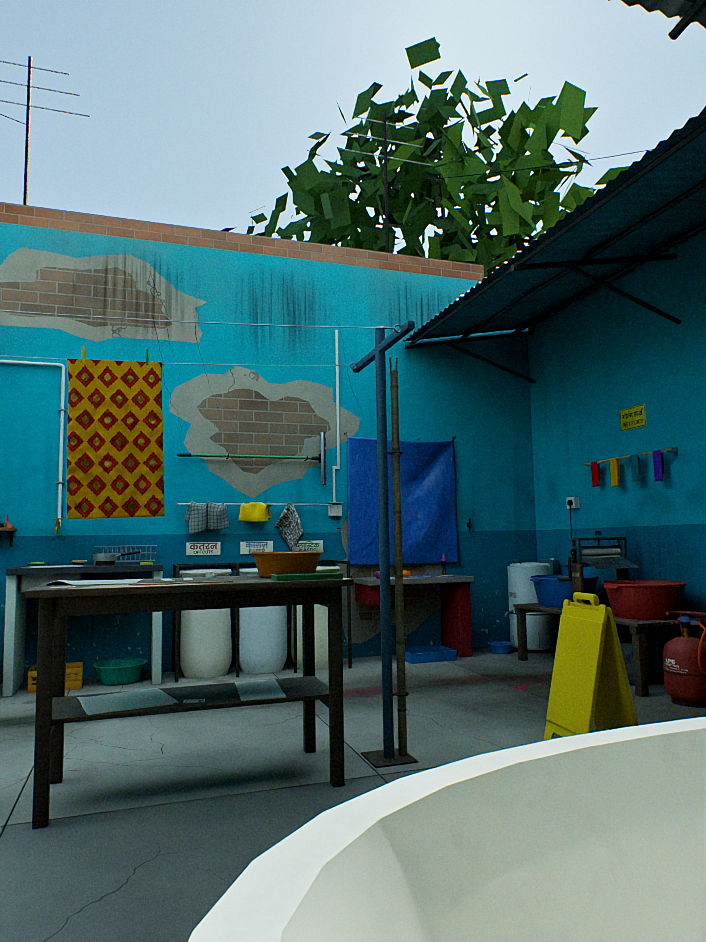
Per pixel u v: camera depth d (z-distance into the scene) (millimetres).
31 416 4373
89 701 2308
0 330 4366
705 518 3861
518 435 5543
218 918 134
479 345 5512
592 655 2621
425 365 5333
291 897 141
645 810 235
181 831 1979
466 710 3327
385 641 2638
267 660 4351
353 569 4968
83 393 2646
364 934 153
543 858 209
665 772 246
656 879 225
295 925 134
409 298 5349
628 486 4473
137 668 4118
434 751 2690
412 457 5141
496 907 191
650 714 3196
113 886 1666
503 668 4392
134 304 4656
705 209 3558
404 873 175
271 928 130
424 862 182
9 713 3416
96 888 1658
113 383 2681
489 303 4603
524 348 5649
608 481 4664
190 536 4617
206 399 4748
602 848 221
